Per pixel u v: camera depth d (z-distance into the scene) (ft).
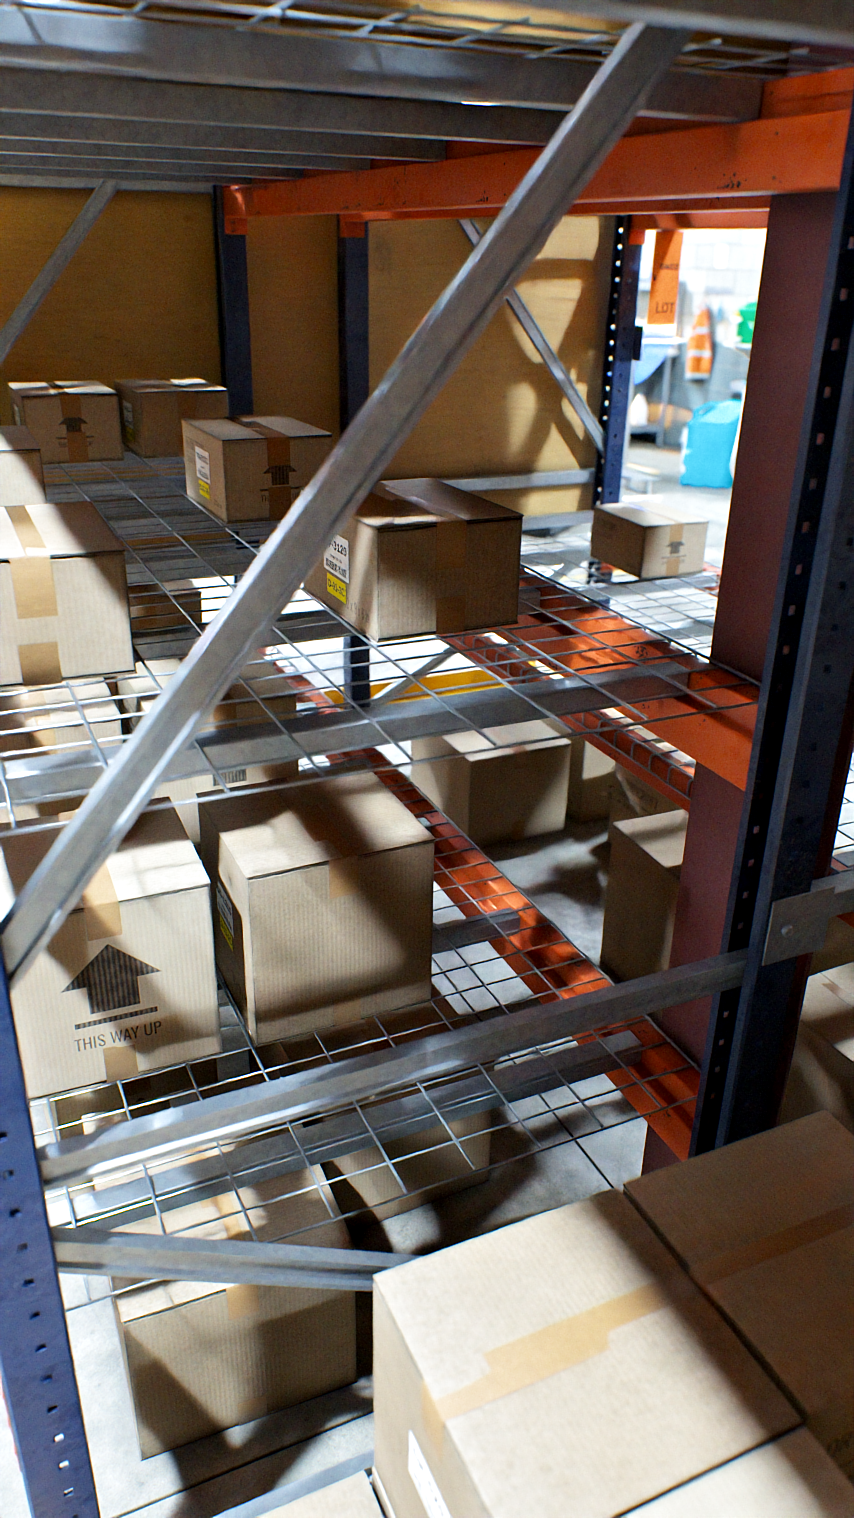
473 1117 7.270
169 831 5.883
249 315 11.160
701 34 4.140
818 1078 7.537
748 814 4.747
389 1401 3.942
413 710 4.622
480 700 4.739
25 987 5.245
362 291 11.150
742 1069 5.128
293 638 5.749
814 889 5.023
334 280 11.373
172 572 6.746
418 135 5.041
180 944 5.488
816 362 3.988
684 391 35.365
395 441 3.307
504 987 9.600
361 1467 5.274
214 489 7.596
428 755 12.311
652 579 11.543
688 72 4.188
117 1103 7.035
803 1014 7.638
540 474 13.102
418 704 4.684
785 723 4.706
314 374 11.665
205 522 7.625
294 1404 6.104
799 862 4.717
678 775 7.271
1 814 7.221
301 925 5.719
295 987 5.864
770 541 4.775
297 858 5.648
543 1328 3.711
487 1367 3.576
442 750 11.934
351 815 6.089
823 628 4.233
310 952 5.813
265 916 5.605
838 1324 3.746
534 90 3.814
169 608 9.859
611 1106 8.290
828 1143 4.510
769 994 4.990
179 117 4.605
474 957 9.998
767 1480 3.266
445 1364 3.582
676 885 8.666
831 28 2.504
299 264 11.168
